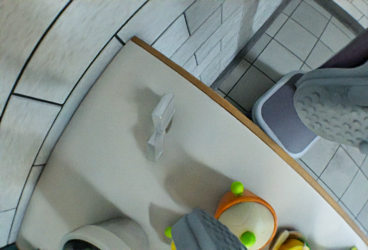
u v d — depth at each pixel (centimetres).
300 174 21.6
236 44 86.2
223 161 23.8
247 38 95.4
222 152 23.9
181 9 33.0
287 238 20.4
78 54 22.1
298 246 17.4
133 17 25.4
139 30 28.9
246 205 16.1
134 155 26.2
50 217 29.1
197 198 24.1
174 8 31.2
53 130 27.4
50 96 22.6
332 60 50.6
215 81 107.5
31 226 30.4
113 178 26.6
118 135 26.9
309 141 80.4
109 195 26.6
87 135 28.0
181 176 24.7
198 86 25.1
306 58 105.8
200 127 24.7
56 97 23.8
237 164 23.4
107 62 28.3
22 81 16.7
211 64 77.0
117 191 26.3
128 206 25.8
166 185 25.0
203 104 24.8
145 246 22.2
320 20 103.8
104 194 26.8
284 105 84.3
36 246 30.0
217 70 92.8
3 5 8.9
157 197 25.1
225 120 24.1
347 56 41.5
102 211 26.7
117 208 26.2
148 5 25.7
